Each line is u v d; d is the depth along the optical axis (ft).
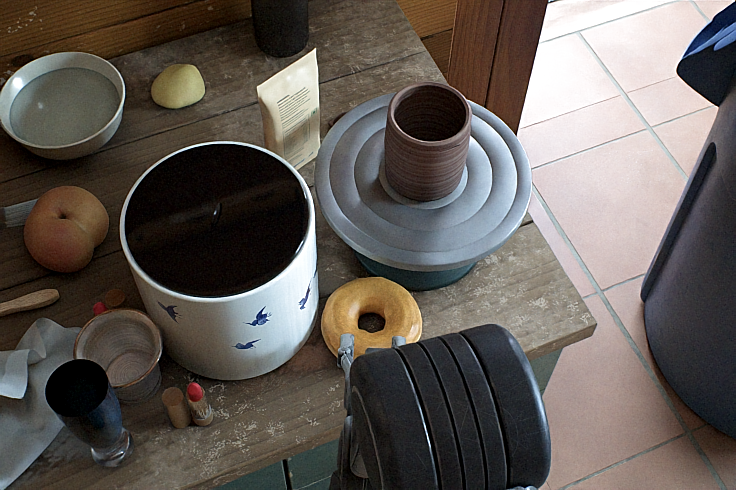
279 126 3.207
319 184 3.100
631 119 7.170
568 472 5.685
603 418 5.874
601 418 5.874
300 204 2.813
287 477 3.471
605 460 5.729
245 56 3.897
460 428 1.338
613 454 5.750
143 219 2.774
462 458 1.340
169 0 3.783
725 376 5.352
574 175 6.876
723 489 5.646
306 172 3.585
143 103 3.754
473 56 5.494
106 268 3.344
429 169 2.902
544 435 1.361
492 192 3.096
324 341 3.208
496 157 3.173
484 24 5.299
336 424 3.049
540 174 6.875
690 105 7.258
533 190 6.802
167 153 3.622
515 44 5.564
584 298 6.334
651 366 6.070
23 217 3.409
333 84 3.824
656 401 5.941
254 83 3.819
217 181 2.852
